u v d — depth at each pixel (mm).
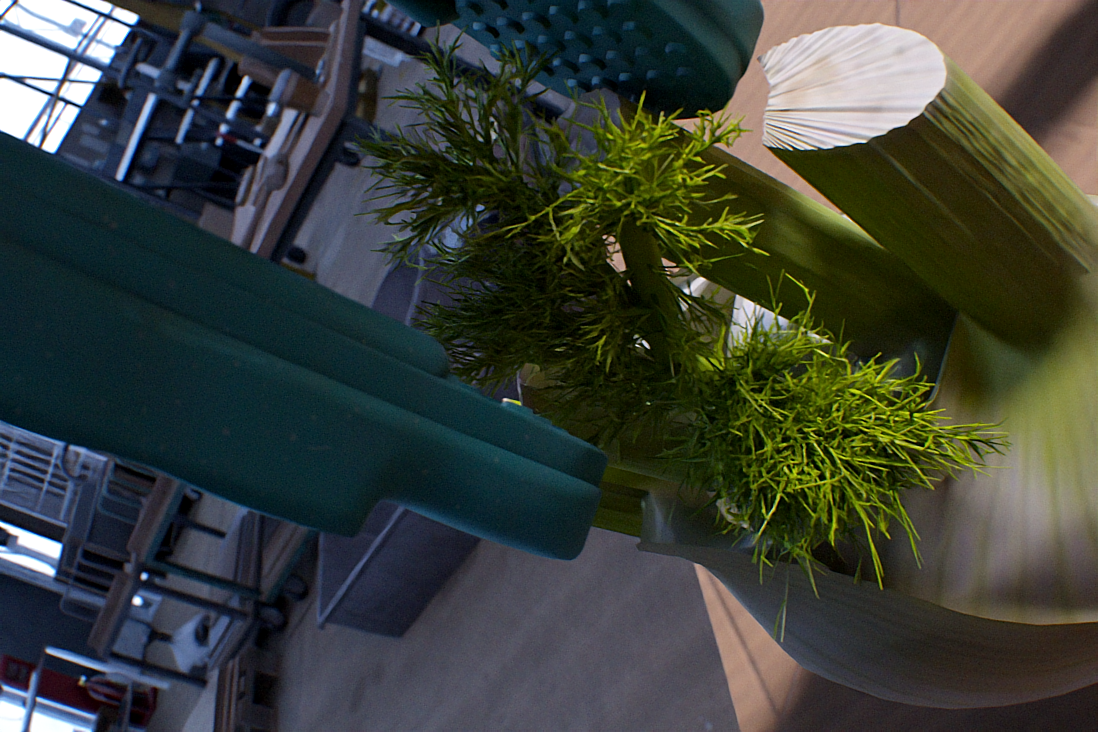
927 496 117
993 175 97
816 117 97
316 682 3338
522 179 102
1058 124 220
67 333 61
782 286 117
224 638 3925
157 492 3310
